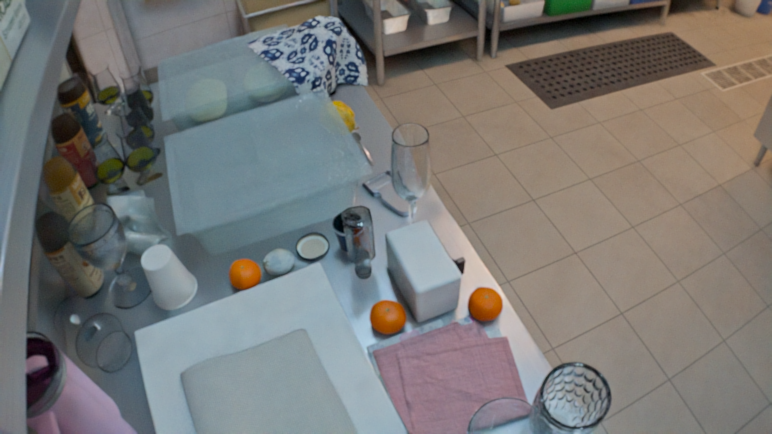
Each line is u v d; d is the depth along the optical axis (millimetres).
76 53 2448
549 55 2854
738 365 1519
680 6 3419
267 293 795
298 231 905
